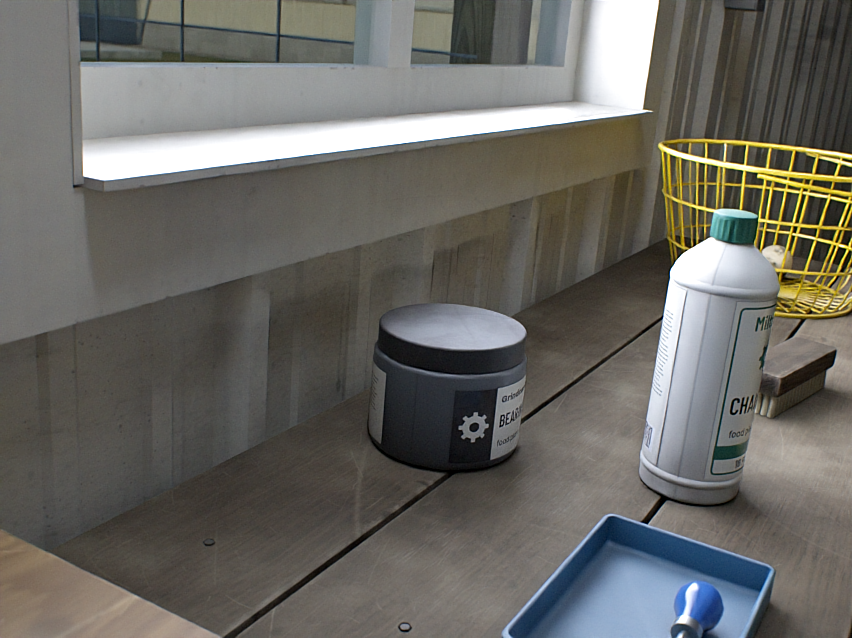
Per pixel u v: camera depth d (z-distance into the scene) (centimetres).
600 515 61.5
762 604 49.8
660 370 63.6
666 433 63.4
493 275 102.2
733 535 60.4
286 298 70.8
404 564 54.1
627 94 125.9
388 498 61.3
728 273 59.3
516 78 113.3
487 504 61.6
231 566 52.4
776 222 104.5
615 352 94.1
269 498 60.0
